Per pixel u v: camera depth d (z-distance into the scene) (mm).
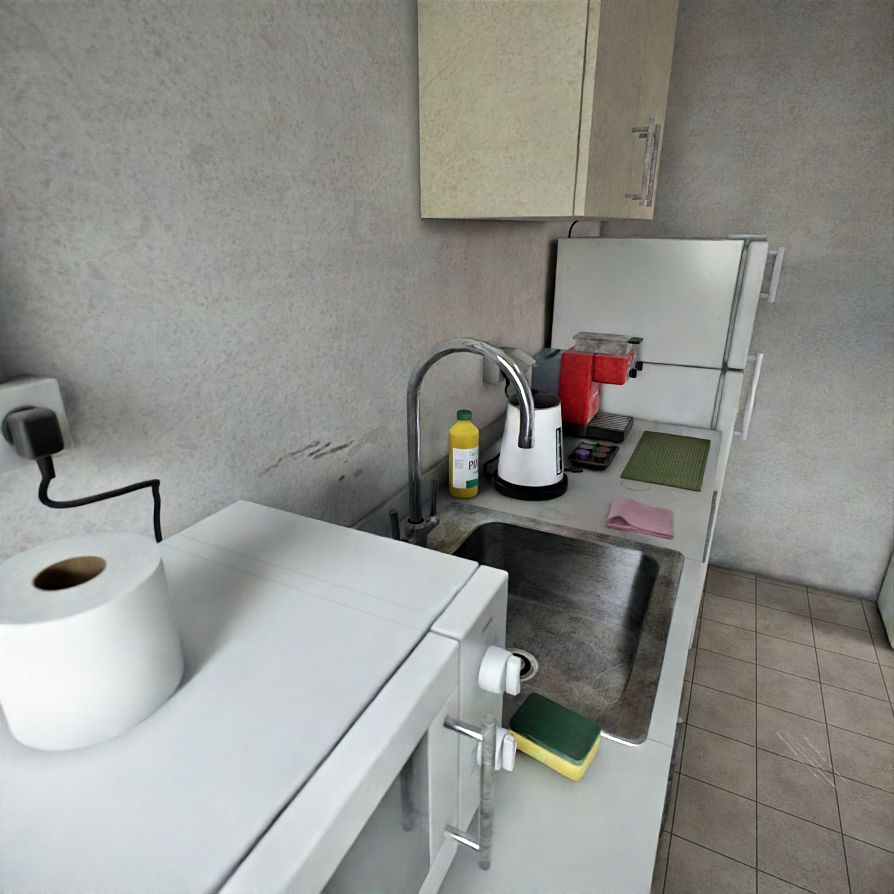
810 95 1996
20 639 335
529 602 1234
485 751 451
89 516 614
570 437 1705
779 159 2093
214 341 724
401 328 1122
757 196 2159
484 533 1219
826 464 2349
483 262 1419
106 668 361
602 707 743
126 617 363
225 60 672
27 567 388
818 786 1630
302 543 608
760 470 2470
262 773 352
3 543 542
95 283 579
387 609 503
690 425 1832
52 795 339
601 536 1152
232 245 724
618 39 1001
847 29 1900
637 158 1315
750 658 2114
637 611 1124
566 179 979
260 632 475
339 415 987
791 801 1587
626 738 696
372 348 1043
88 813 328
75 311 566
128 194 594
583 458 1496
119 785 345
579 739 661
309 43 785
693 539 1147
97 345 591
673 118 2197
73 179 545
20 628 332
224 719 391
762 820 1537
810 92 1994
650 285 1750
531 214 1023
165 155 624
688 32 2091
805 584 2541
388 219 1022
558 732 670
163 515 698
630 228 2389
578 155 960
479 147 1026
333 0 812
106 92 559
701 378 1772
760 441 2432
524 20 929
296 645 460
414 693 415
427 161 1077
